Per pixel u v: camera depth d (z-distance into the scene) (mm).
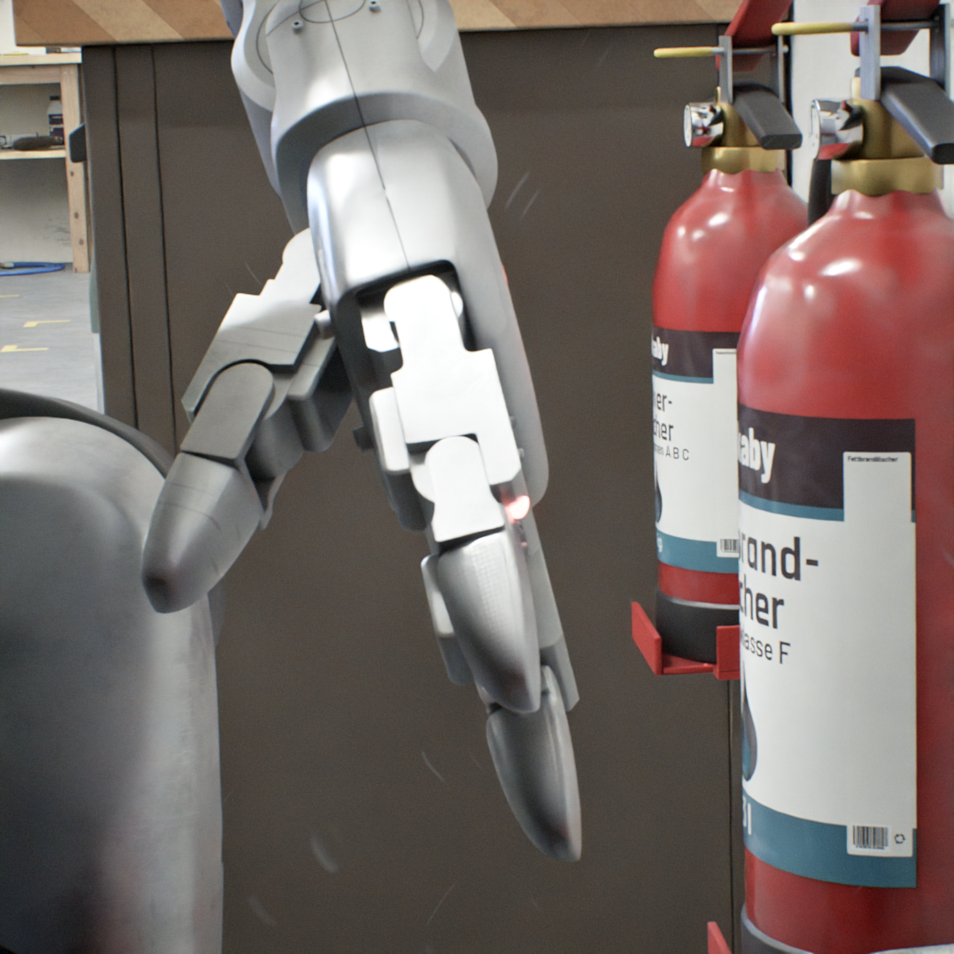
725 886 1683
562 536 1629
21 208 9762
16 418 672
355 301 526
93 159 1559
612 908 1679
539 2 1554
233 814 1645
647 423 1620
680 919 1684
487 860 1666
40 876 628
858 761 971
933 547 952
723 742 1664
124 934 631
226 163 1567
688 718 1659
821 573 964
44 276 9209
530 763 513
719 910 1686
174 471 540
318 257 562
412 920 1669
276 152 591
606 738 1657
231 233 1576
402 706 1641
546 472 571
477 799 1657
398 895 1665
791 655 980
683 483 1350
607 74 1577
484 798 1657
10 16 9625
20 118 9698
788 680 984
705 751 1664
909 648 959
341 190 549
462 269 523
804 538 967
